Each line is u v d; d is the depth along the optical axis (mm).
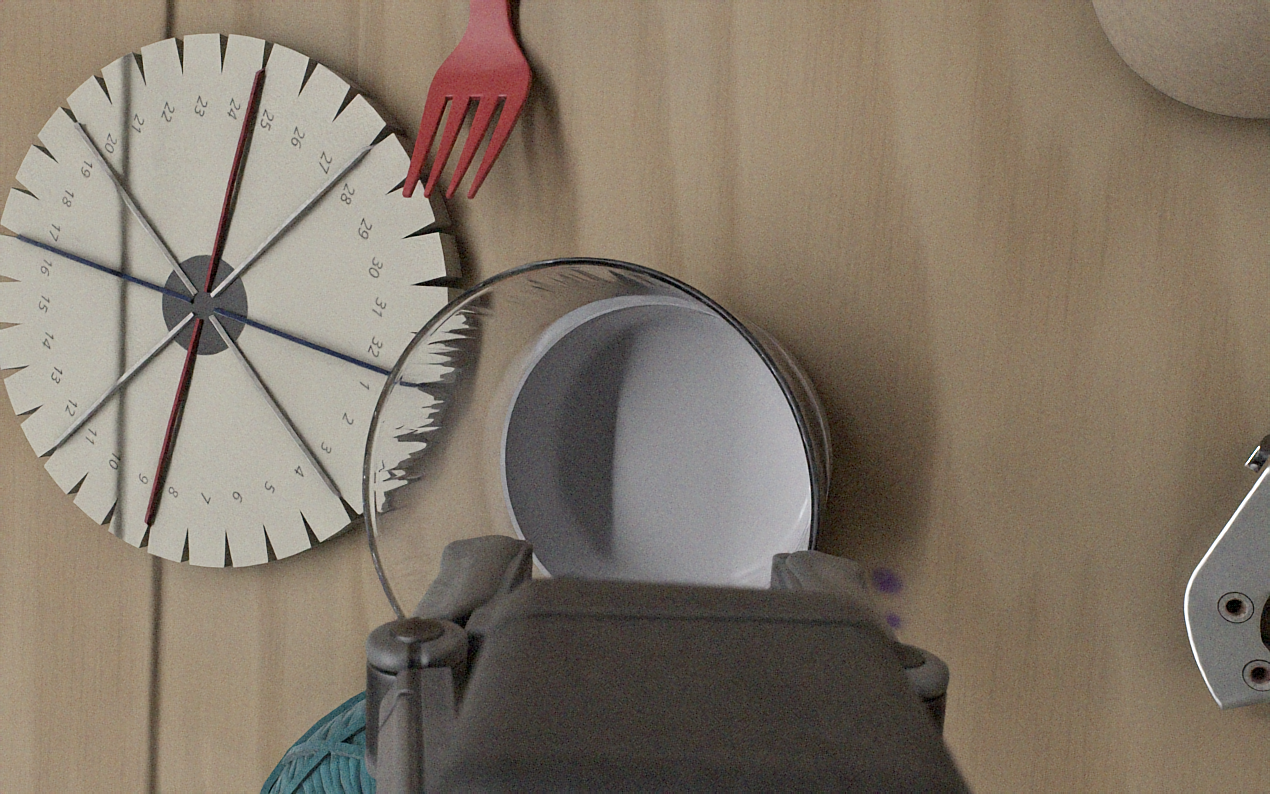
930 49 258
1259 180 240
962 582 262
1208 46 207
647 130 279
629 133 280
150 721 334
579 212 285
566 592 62
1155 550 249
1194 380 245
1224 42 203
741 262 273
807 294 269
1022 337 255
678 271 278
